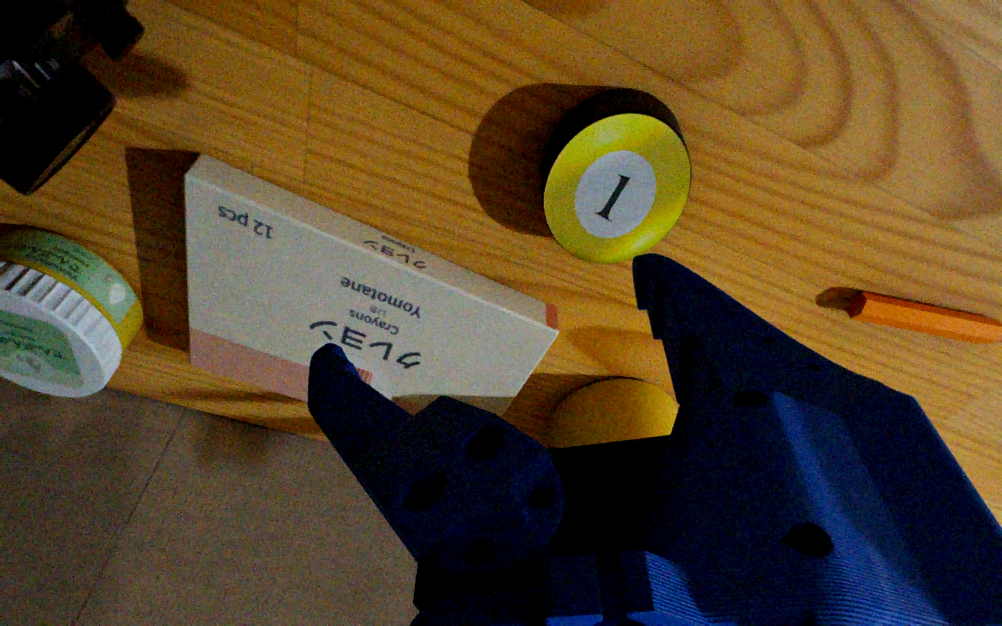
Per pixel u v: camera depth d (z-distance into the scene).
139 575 0.247
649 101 0.164
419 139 0.182
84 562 0.242
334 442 0.098
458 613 0.052
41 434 0.266
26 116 0.107
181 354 0.267
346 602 0.275
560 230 0.188
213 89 0.173
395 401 0.263
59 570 0.236
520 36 0.158
